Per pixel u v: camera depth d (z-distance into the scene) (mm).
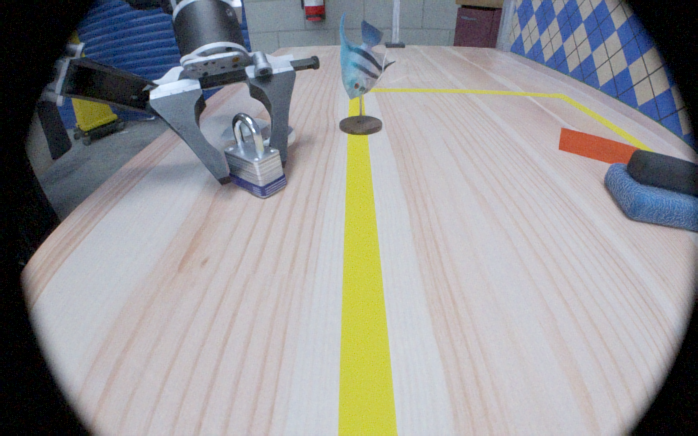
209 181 270
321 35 2232
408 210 232
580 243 199
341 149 320
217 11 228
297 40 2250
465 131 358
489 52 884
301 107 437
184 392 124
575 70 624
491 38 1204
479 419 116
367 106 436
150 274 180
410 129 363
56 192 1684
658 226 212
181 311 159
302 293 170
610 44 505
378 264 186
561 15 645
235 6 247
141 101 228
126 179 279
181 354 139
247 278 179
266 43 2255
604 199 242
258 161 226
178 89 227
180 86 230
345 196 248
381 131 359
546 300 162
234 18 243
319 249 198
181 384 127
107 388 122
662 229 209
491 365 135
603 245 197
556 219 221
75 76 186
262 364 137
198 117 249
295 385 129
